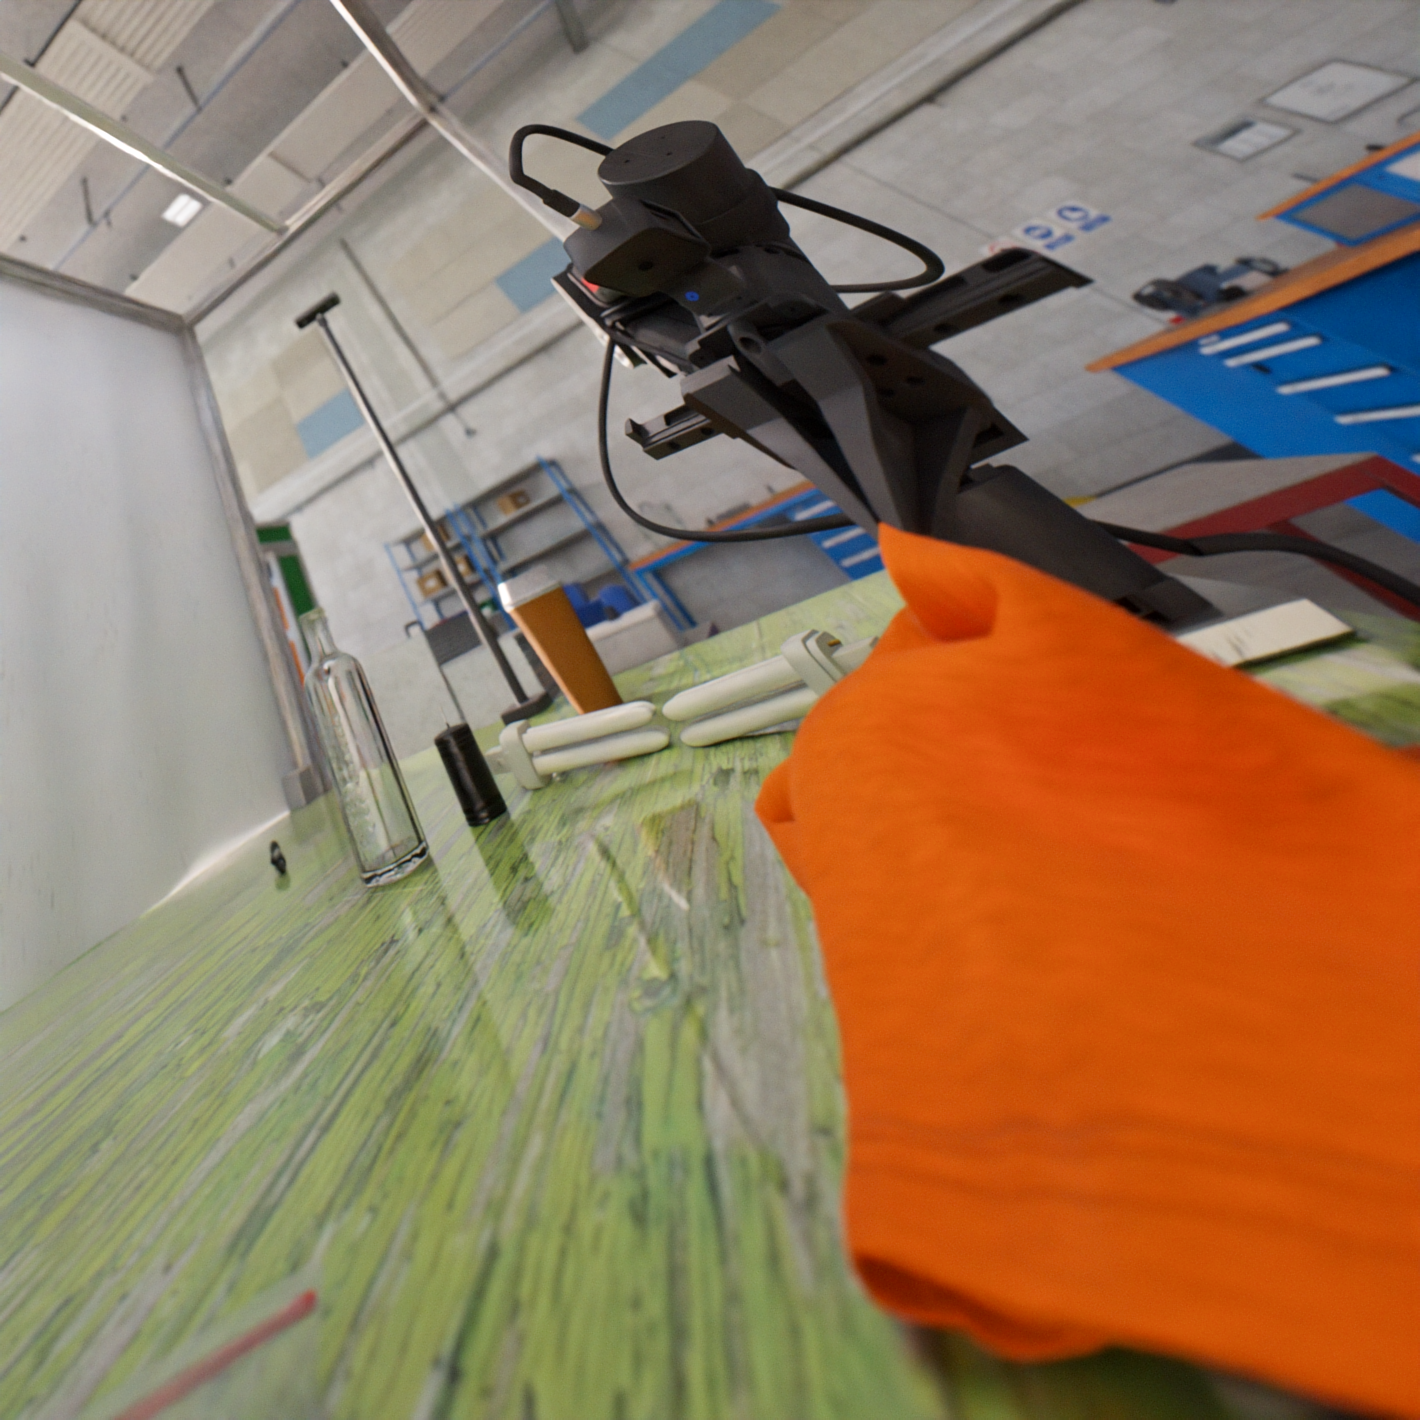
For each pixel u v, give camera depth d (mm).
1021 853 110
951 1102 97
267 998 286
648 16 7153
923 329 198
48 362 1059
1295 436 2257
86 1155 228
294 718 867
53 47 4762
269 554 2911
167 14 4897
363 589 6813
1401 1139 70
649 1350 98
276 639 942
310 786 800
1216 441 3499
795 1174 113
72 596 780
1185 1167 76
